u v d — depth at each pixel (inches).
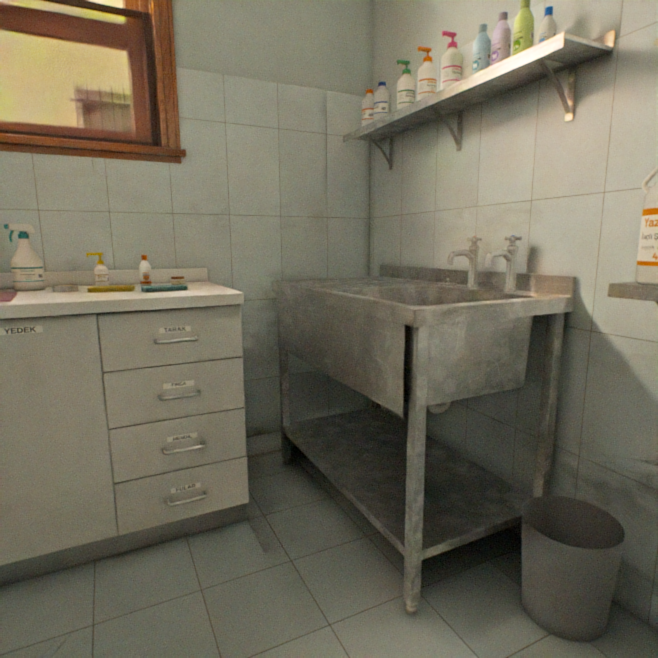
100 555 62.04
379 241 93.33
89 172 72.48
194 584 57.15
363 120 83.80
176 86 75.62
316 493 78.05
